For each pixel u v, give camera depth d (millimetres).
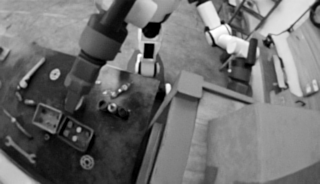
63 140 512
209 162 169
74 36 1899
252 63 379
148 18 244
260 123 99
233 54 447
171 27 2201
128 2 189
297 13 836
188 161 178
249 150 102
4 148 425
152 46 1006
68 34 1905
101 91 676
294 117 106
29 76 626
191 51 2029
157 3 605
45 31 1891
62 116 580
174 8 642
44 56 715
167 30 2156
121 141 589
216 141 166
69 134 556
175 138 195
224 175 127
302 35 775
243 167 103
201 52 2050
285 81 958
